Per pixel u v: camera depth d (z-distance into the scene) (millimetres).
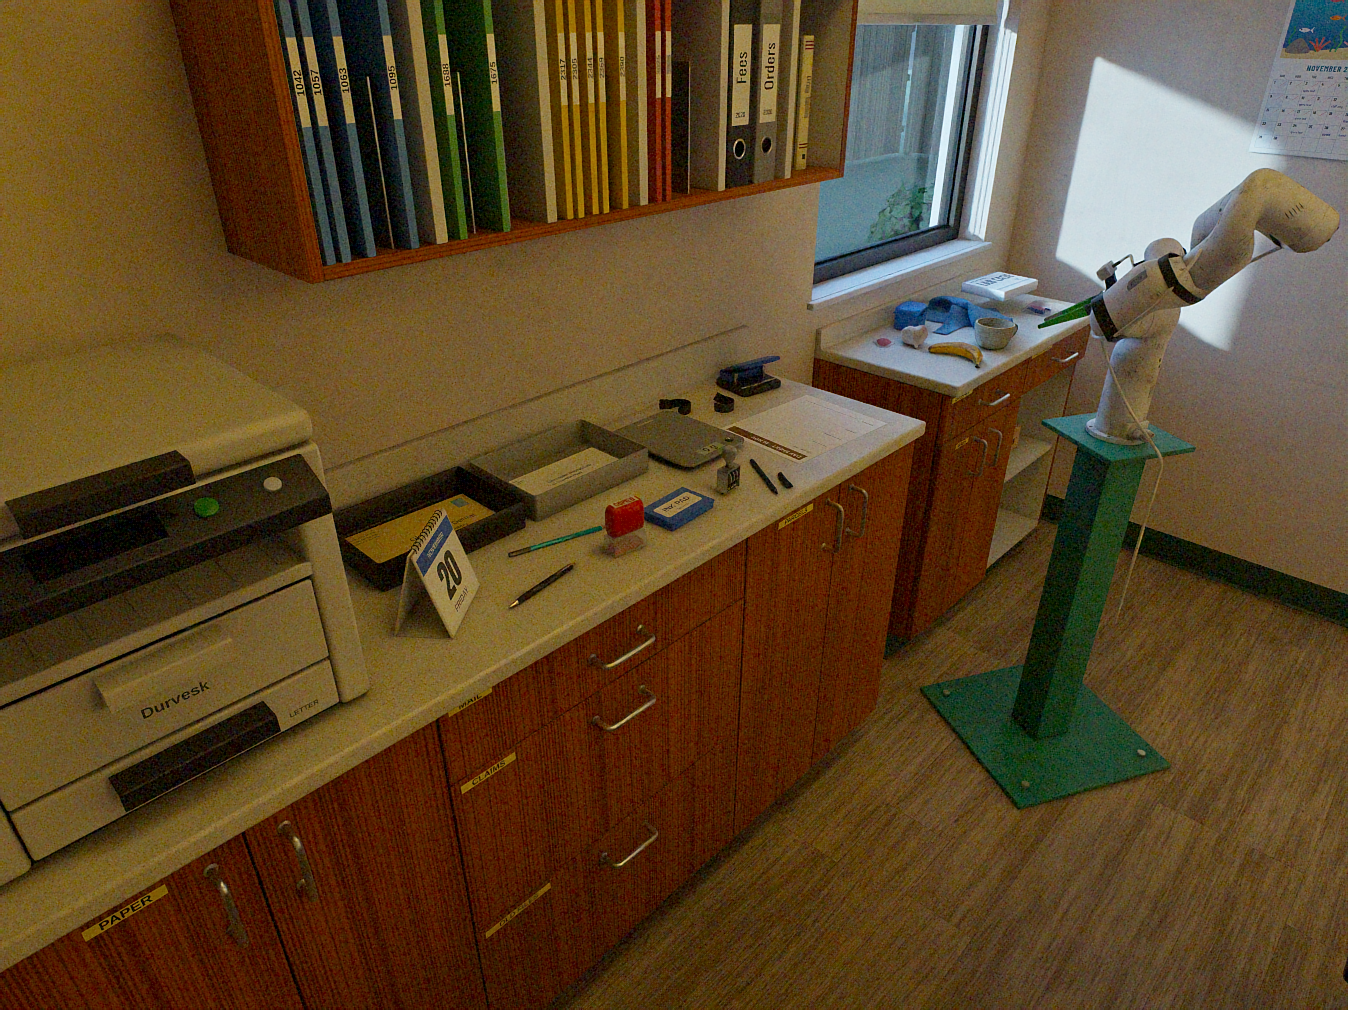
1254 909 1808
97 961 878
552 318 1647
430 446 1522
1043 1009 1629
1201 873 1888
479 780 1209
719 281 1957
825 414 1847
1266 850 1938
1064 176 2787
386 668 1127
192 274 1171
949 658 2540
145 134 1078
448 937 1276
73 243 1061
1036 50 2664
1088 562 1972
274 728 951
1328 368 2468
